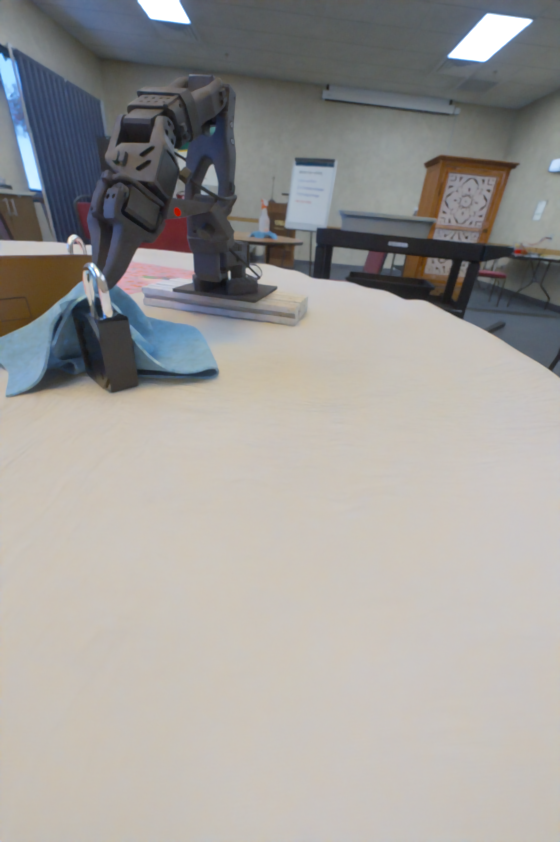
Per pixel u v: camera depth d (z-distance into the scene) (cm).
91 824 8.9
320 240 176.1
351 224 175.9
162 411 27.4
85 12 474.9
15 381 28.8
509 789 9.0
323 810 9.0
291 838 8.6
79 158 549.3
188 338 38.9
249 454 23.4
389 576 15.9
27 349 31.3
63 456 21.6
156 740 10.4
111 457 21.9
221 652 12.7
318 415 29.1
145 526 17.4
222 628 13.4
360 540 17.8
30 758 9.9
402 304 72.1
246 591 14.8
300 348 44.0
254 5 420.5
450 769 9.5
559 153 545.3
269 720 11.0
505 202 677.5
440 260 235.9
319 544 17.3
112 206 29.2
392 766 9.7
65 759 9.9
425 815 8.7
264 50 530.9
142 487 19.8
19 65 419.9
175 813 9.1
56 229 506.9
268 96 648.4
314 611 14.3
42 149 469.2
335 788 9.4
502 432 28.0
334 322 57.4
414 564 16.5
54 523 17.1
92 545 16.2
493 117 666.2
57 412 25.9
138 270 85.1
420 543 17.8
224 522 18.1
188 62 601.7
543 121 587.2
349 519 19.0
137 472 20.9
